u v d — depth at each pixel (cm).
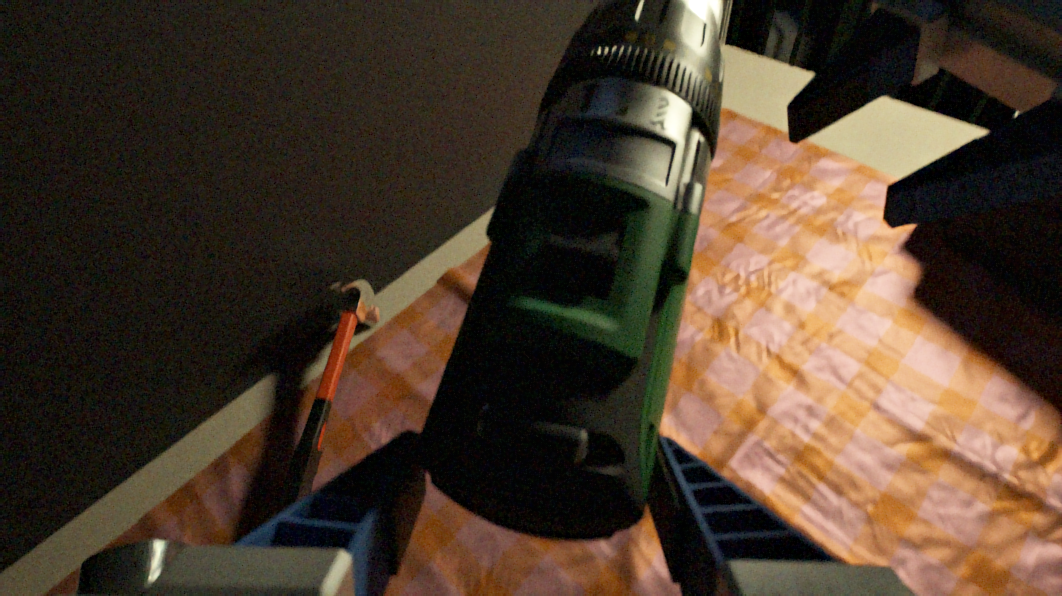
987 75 21.7
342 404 71.9
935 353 70.1
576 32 19.4
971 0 21.3
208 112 53.8
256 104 56.7
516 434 11.6
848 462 62.5
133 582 51.6
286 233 66.7
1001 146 18.5
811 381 69.0
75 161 48.1
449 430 12.2
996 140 18.6
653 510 14.3
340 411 71.3
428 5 65.2
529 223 13.8
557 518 12.0
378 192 73.7
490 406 11.9
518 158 15.3
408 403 71.3
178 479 67.3
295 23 55.5
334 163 66.7
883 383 68.1
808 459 63.0
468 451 12.1
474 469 12.2
